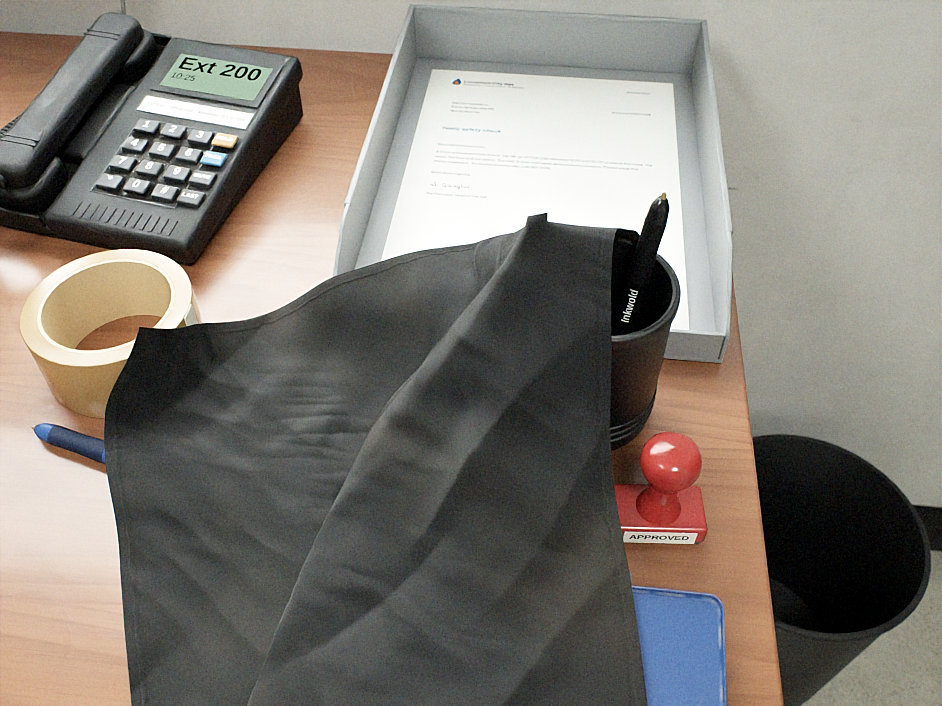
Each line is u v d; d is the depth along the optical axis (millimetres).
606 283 444
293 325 581
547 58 795
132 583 468
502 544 435
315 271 630
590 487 451
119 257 568
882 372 1084
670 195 675
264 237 654
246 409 546
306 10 824
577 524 445
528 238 448
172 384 542
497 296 451
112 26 699
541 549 439
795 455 1131
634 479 512
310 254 642
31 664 441
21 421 542
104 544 485
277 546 483
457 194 677
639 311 523
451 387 454
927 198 896
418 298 555
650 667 417
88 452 514
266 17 833
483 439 440
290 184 696
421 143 721
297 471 515
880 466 1218
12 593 466
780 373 1106
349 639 439
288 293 615
